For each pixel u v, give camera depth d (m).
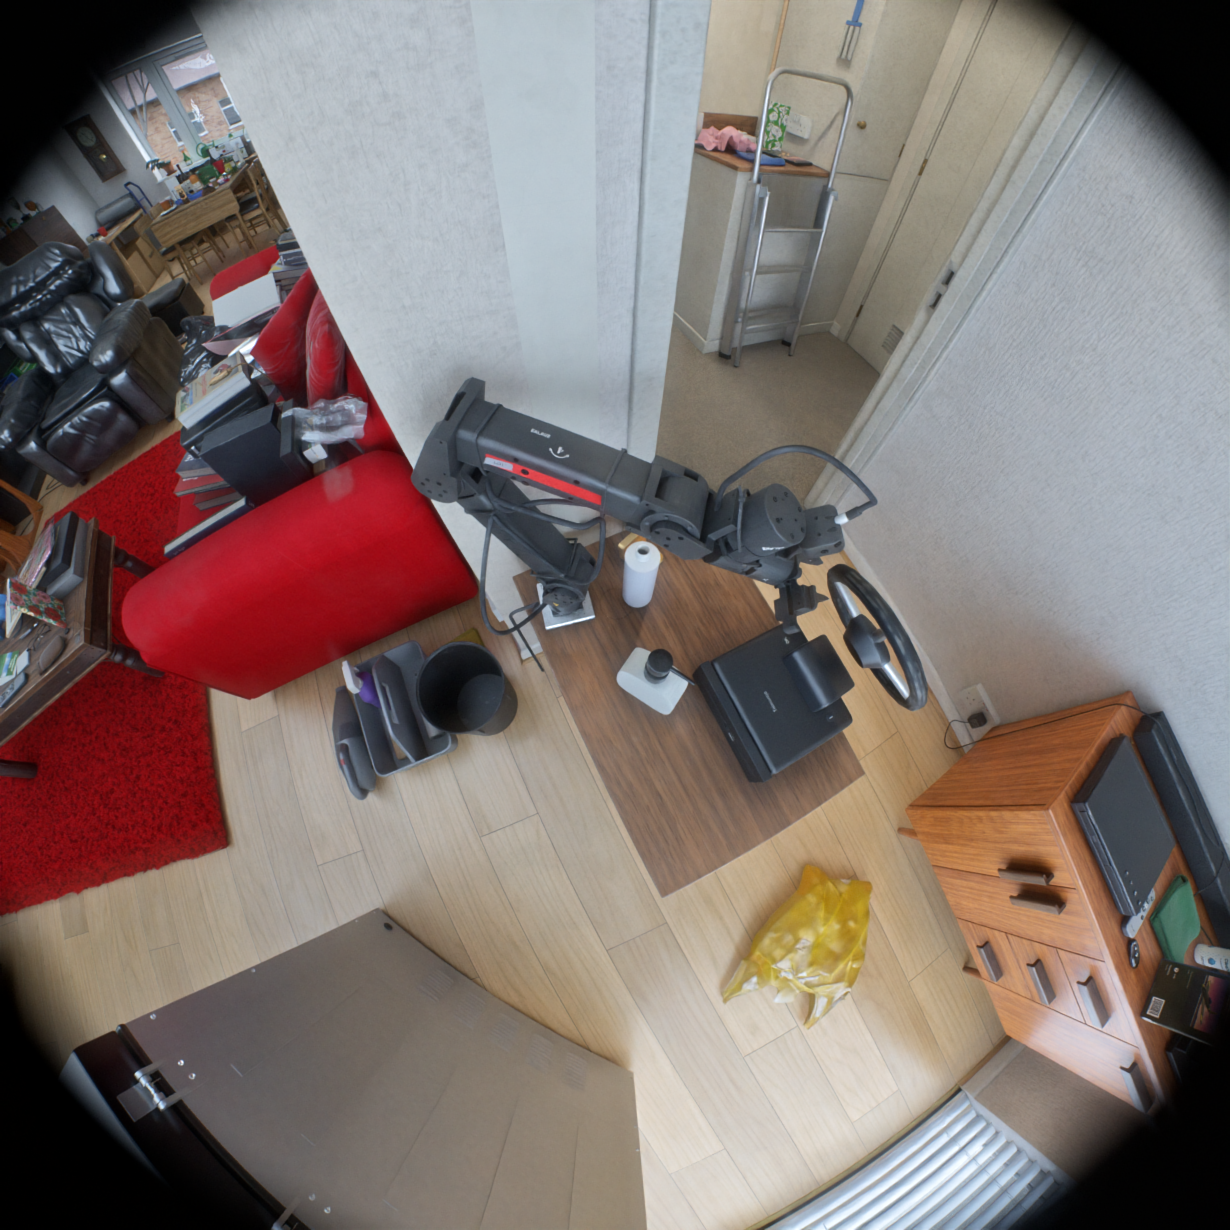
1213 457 0.378
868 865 1.115
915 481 1.108
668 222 0.360
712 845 0.612
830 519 0.419
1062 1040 0.517
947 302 0.720
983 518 0.933
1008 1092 0.653
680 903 1.082
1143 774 0.516
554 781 1.213
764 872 1.117
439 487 0.429
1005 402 0.743
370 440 0.908
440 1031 0.678
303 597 0.929
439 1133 0.418
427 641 1.364
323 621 1.051
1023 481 0.782
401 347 0.378
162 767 1.087
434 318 0.369
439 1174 0.343
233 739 1.187
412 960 0.878
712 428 1.756
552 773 1.222
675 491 0.409
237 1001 0.424
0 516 1.422
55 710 1.102
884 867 1.110
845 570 0.576
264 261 1.450
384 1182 0.292
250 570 0.783
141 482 1.607
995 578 0.959
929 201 1.213
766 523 0.381
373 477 0.840
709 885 1.103
